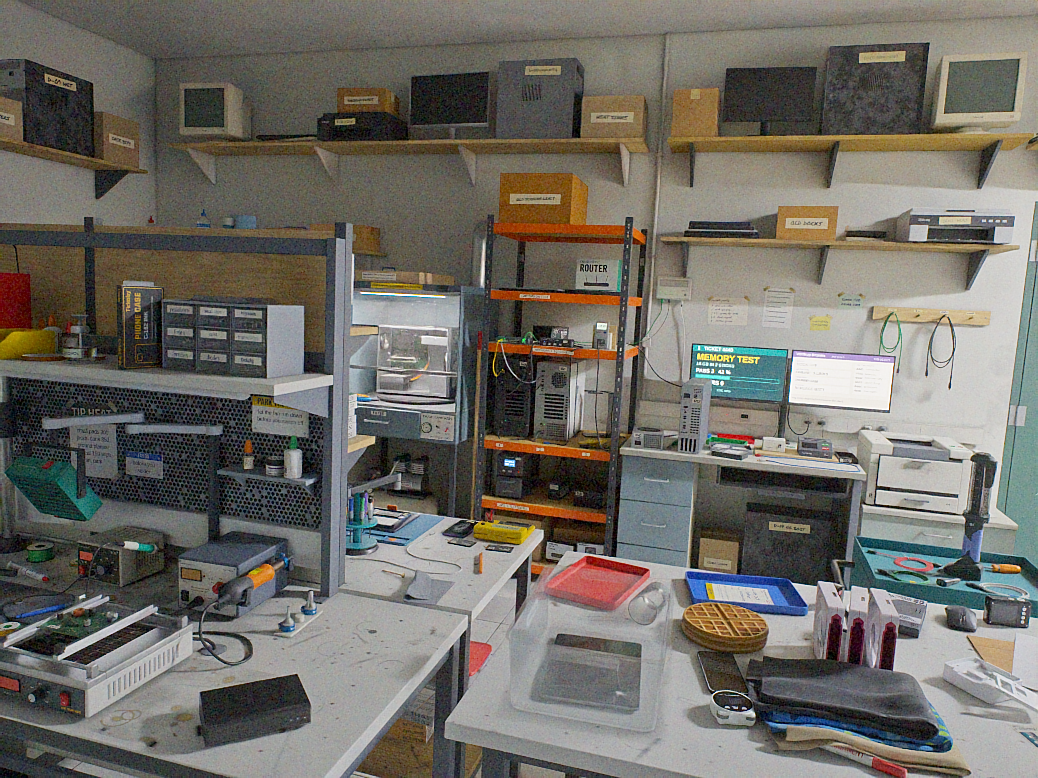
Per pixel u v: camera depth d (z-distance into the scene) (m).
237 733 1.154
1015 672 1.473
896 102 3.559
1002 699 1.362
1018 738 1.248
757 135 3.727
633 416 4.286
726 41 3.976
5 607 1.590
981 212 3.479
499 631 3.347
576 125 4.115
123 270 1.876
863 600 1.451
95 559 1.729
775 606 1.706
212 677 1.354
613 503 3.758
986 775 1.143
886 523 3.452
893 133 3.576
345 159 4.670
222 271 1.795
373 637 1.541
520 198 3.816
